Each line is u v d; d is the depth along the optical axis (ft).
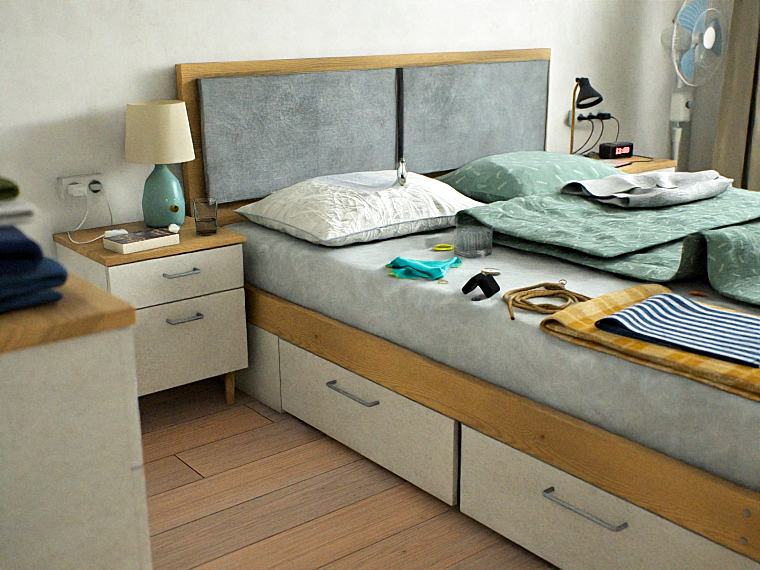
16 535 3.790
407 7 11.378
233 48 10.032
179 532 7.228
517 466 6.762
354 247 8.958
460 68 11.720
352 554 6.912
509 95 12.334
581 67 13.608
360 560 6.835
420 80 11.354
